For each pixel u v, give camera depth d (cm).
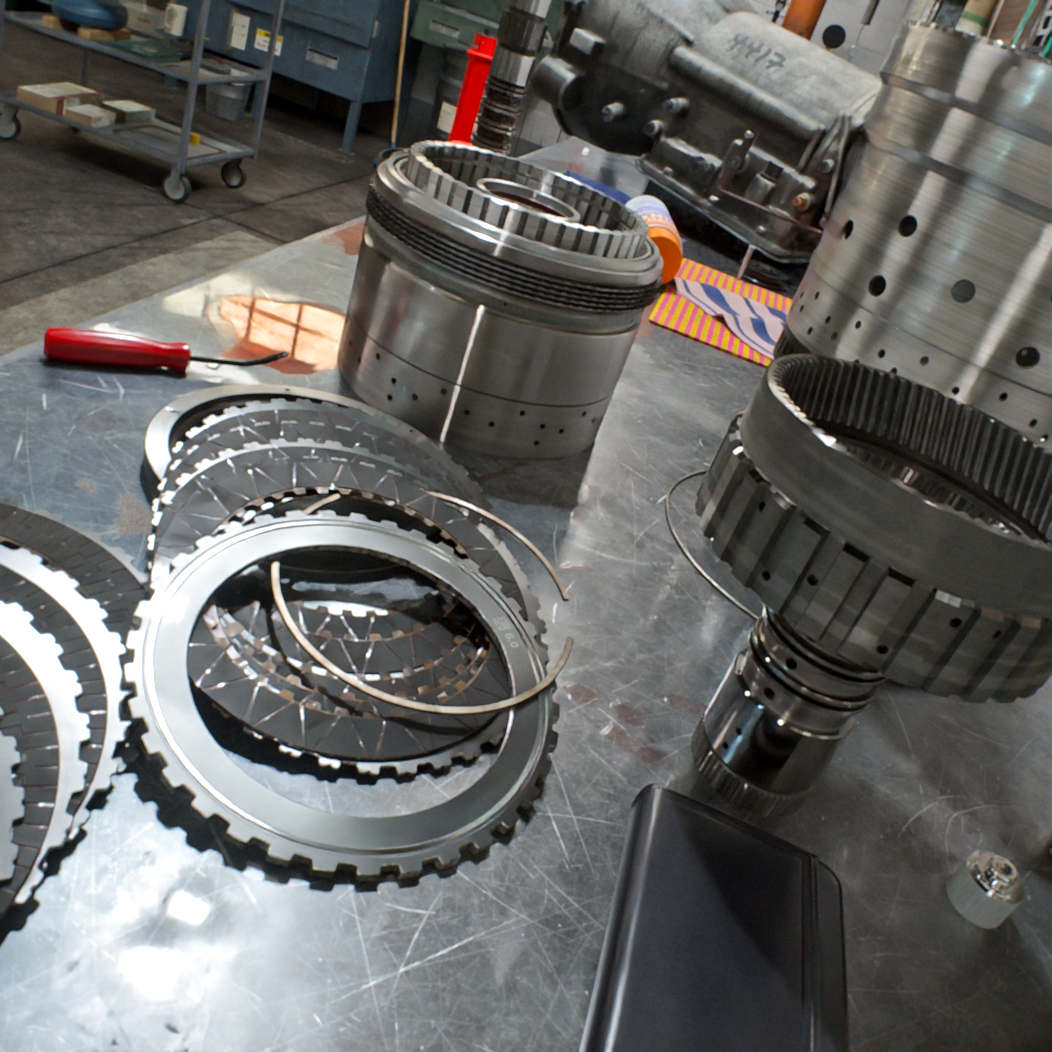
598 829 40.9
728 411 94.6
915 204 52.1
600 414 74.0
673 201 173.2
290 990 30.5
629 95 174.1
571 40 171.0
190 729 36.1
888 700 57.5
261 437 53.6
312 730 39.0
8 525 44.8
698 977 32.6
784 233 159.0
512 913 35.8
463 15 566.6
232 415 54.9
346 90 524.3
